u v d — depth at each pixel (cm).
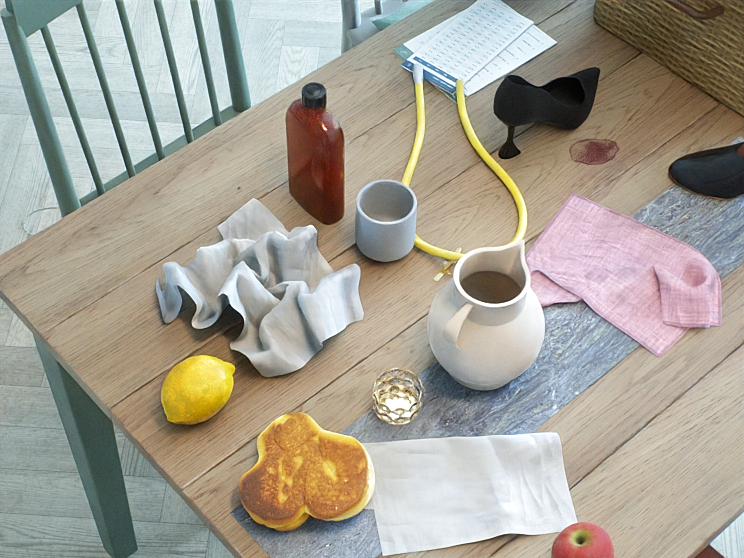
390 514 159.8
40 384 262.1
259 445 161.4
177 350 174.9
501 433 167.1
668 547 157.8
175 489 164.3
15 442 254.0
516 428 167.6
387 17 257.4
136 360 173.9
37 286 181.3
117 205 190.4
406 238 180.1
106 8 331.2
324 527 158.9
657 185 193.5
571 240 186.8
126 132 304.8
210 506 160.8
